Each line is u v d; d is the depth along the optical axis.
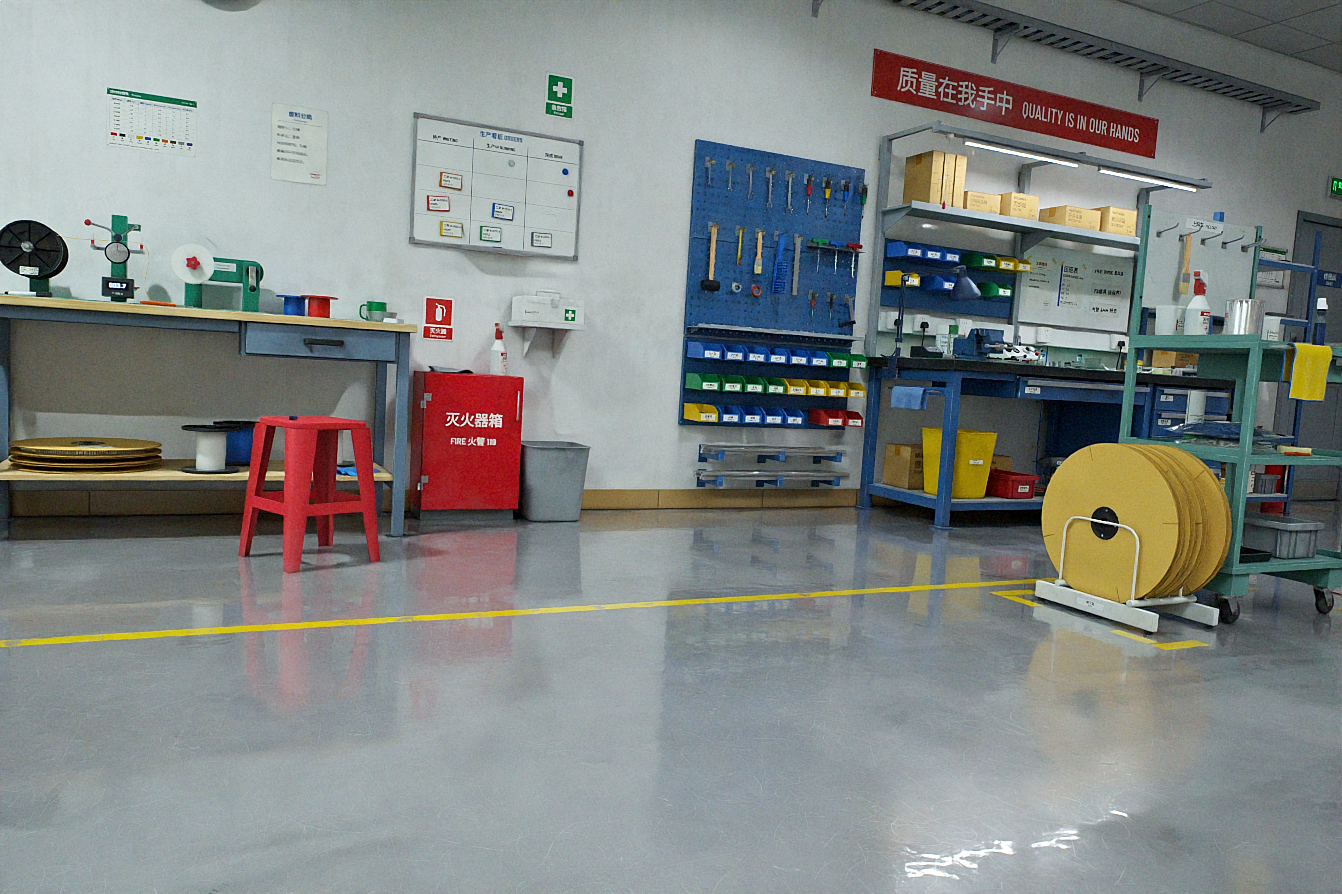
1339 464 3.067
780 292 4.704
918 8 4.974
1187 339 3.032
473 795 1.502
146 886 1.200
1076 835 1.490
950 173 4.863
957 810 1.552
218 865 1.258
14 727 1.655
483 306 4.181
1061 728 1.959
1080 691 2.209
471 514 4.038
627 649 2.324
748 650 2.376
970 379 4.931
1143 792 1.666
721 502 4.799
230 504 3.811
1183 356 5.905
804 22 4.733
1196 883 1.364
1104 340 5.775
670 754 1.708
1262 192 6.388
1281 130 6.408
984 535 4.443
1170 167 5.977
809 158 4.827
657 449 4.623
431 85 3.990
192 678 1.946
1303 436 6.884
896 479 4.998
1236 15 5.750
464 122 4.051
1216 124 6.122
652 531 4.012
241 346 3.277
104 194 3.525
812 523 4.493
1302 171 6.549
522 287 4.249
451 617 2.512
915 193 4.924
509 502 4.053
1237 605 2.970
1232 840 1.504
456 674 2.067
